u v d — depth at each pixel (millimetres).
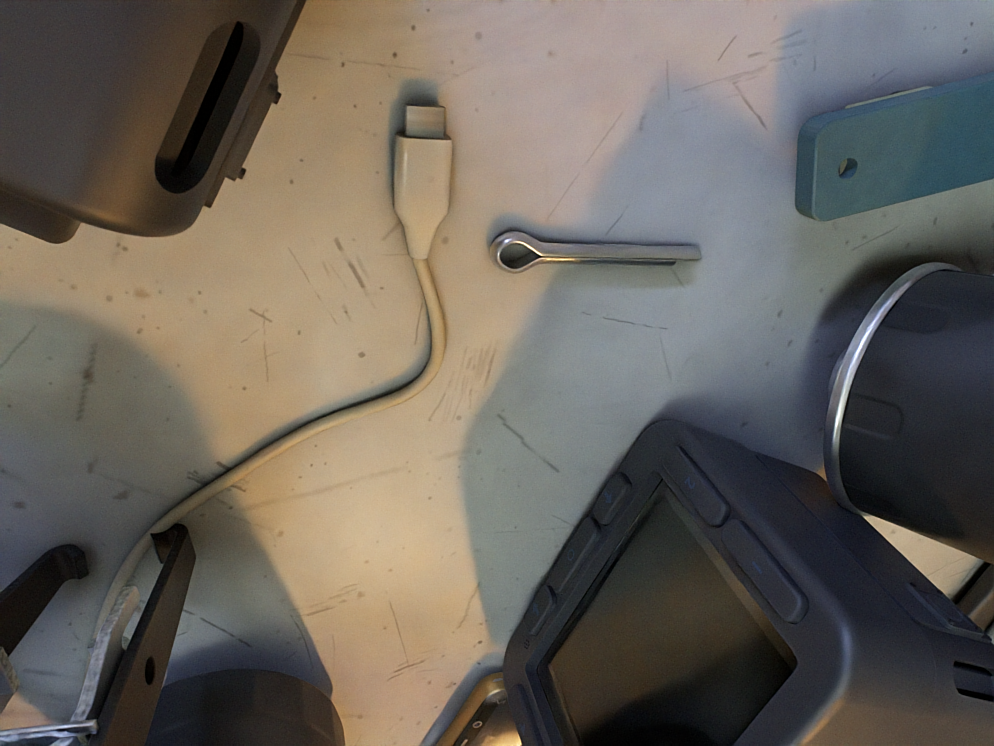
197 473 215
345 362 210
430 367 212
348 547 242
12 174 80
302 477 225
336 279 198
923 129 196
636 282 221
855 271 239
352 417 215
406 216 187
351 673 270
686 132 202
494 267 207
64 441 201
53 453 202
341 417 214
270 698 237
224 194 181
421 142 179
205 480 217
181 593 208
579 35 183
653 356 235
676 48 191
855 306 246
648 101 196
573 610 259
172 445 209
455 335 214
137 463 209
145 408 202
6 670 185
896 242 237
